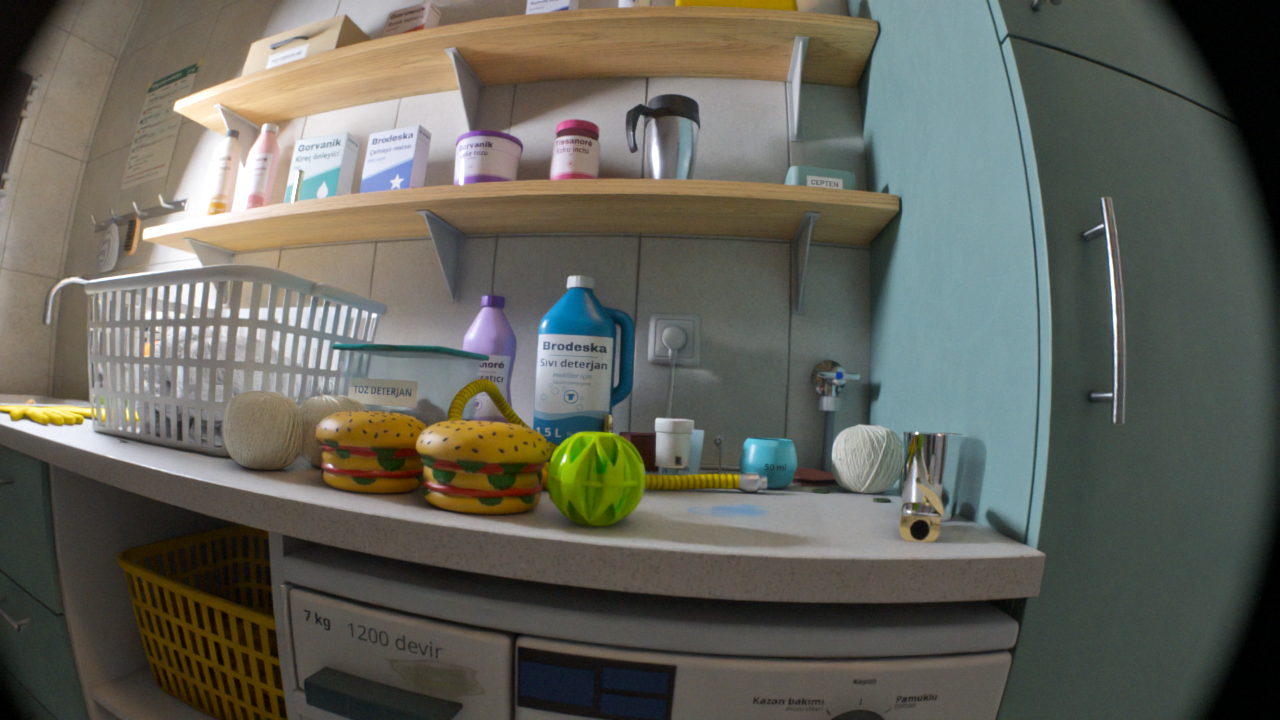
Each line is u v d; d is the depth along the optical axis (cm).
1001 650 35.7
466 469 44.5
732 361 97.4
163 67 125.2
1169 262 34.2
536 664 40.2
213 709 64.8
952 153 54.3
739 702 38.0
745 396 96.9
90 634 59.3
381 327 107.6
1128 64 34.5
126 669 65.4
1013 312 42.6
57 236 124.5
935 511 43.0
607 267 101.0
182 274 57.9
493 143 89.4
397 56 91.8
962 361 54.2
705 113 99.0
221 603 59.3
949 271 57.8
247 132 111.9
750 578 37.5
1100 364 35.6
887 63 74.4
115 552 67.4
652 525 46.1
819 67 89.5
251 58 95.6
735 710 38.1
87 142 128.4
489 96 105.6
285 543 48.5
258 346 71.4
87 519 62.2
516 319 103.3
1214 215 32.8
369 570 44.9
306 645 43.7
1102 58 35.1
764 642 38.2
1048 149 36.5
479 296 104.5
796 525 47.6
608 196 81.8
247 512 44.0
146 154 123.3
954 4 46.3
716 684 38.4
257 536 96.4
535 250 103.1
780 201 77.8
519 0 105.6
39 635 55.5
